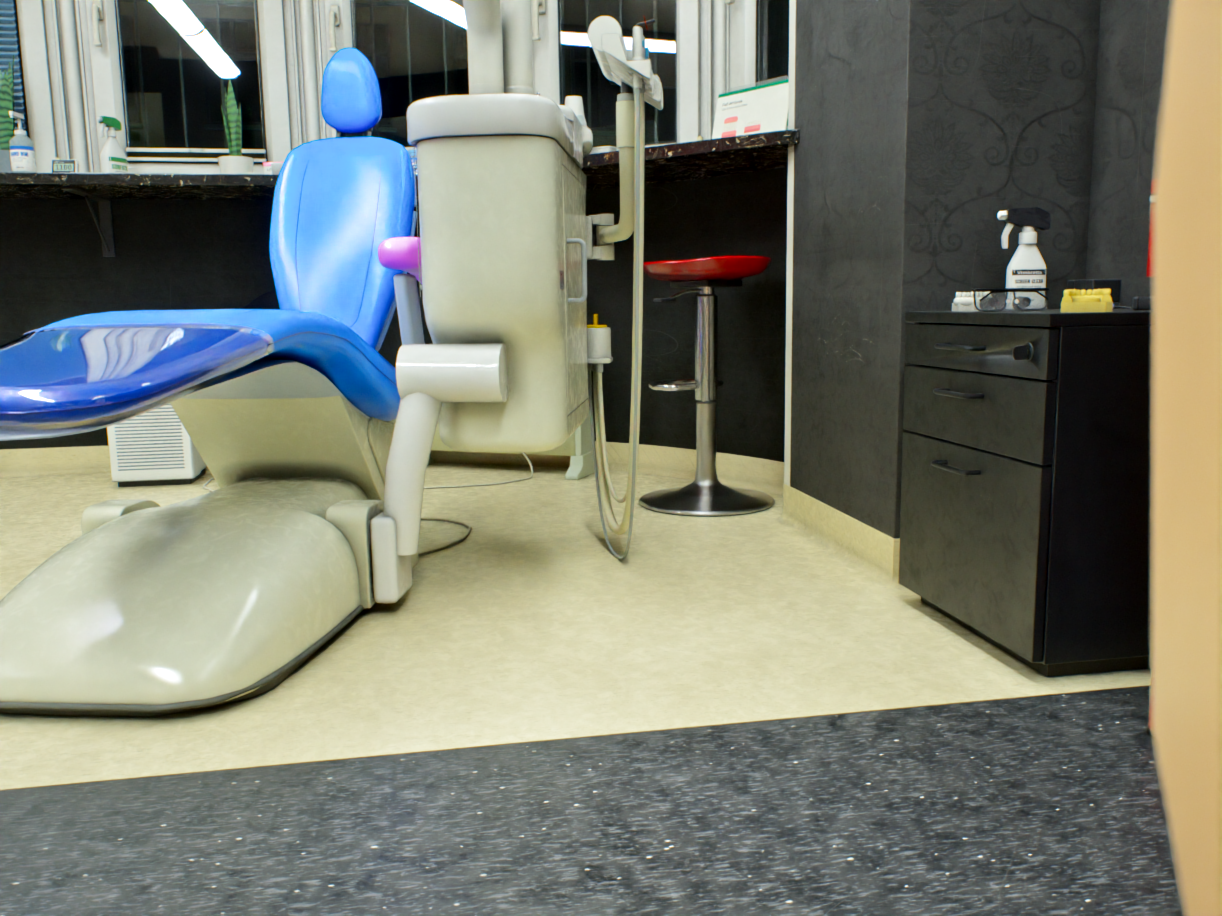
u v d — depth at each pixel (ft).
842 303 7.554
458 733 4.621
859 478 7.380
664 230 11.015
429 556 7.885
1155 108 6.118
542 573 7.340
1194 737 0.500
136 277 11.924
